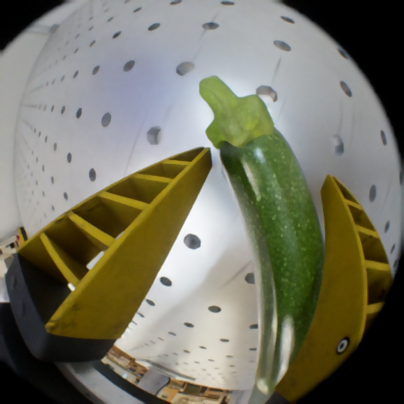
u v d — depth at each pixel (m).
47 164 0.169
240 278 0.090
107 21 0.060
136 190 0.055
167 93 0.075
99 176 0.118
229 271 0.092
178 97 0.074
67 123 0.124
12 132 0.333
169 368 0.272
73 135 0.123
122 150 0.101
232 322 0.104
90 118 0.107
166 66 0.069
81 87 0.103
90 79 0.095
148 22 0.053
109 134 0.102
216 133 0.050
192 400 2.058
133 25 0.058
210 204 0.086
